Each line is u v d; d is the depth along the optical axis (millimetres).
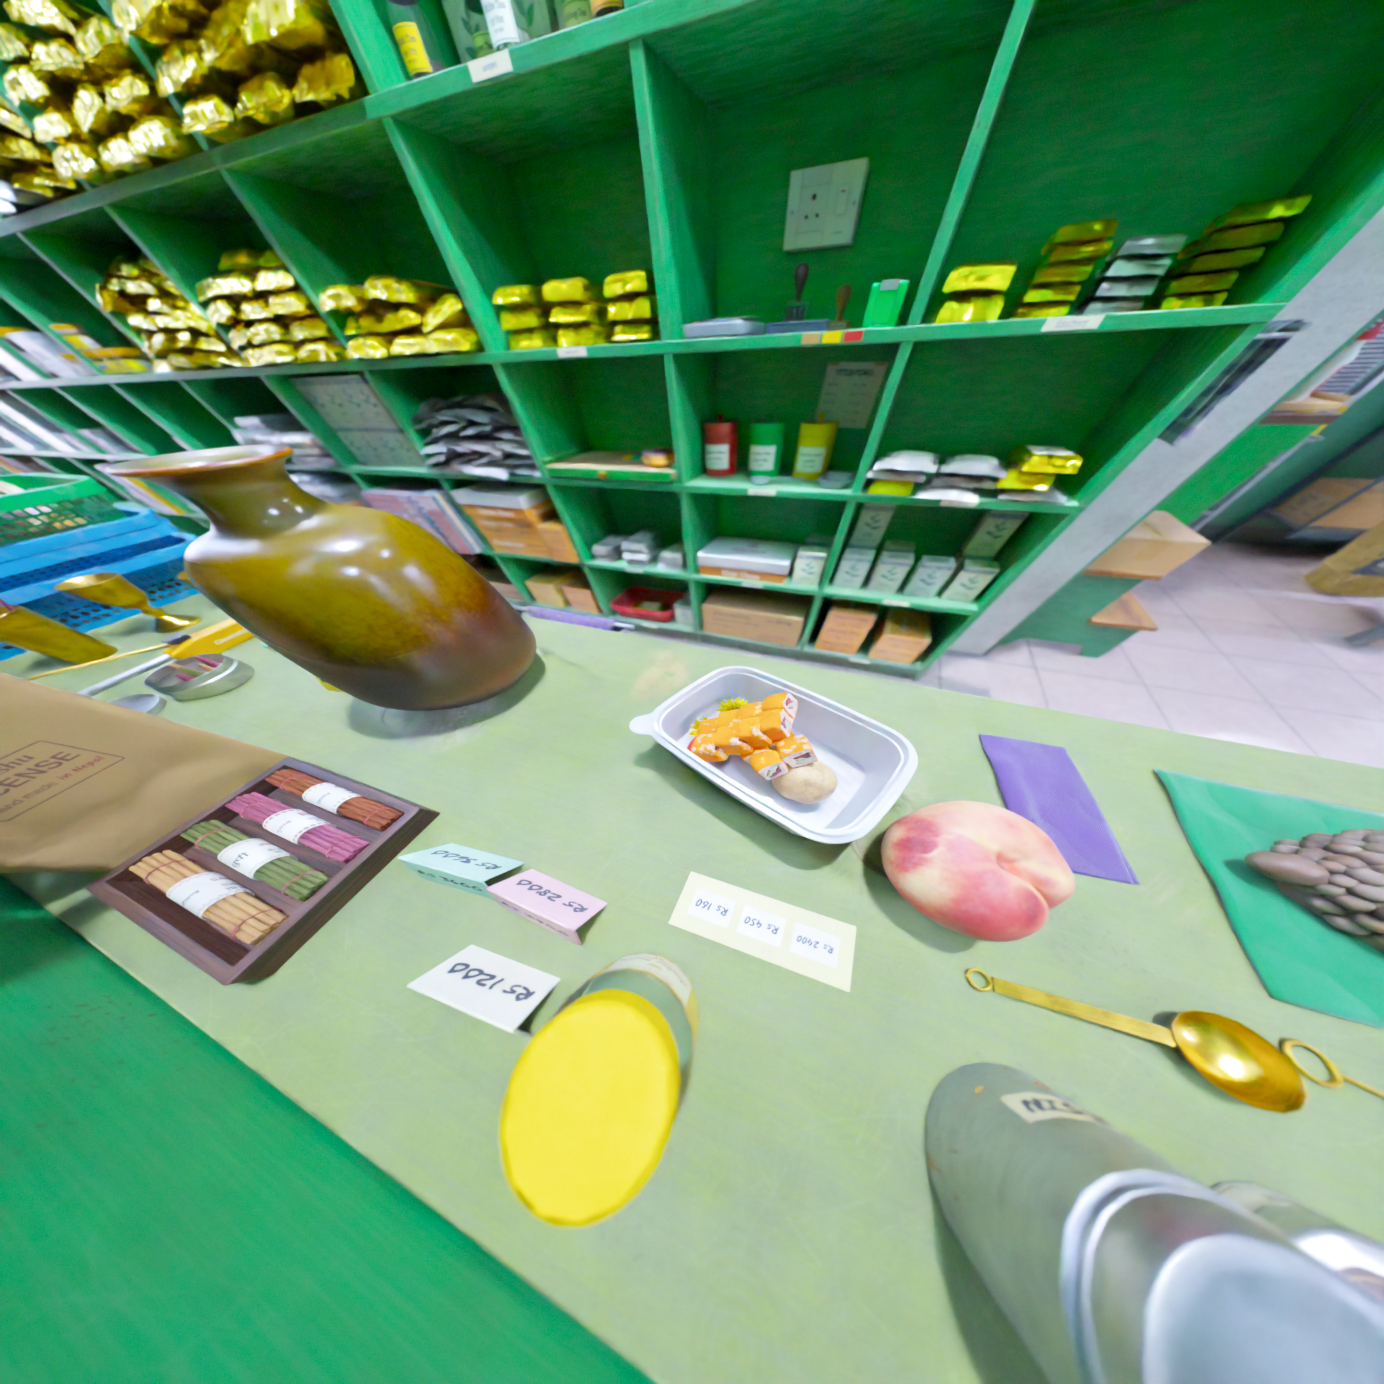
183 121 598
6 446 1913
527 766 303
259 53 502
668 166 503
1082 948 199
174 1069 167
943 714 328
